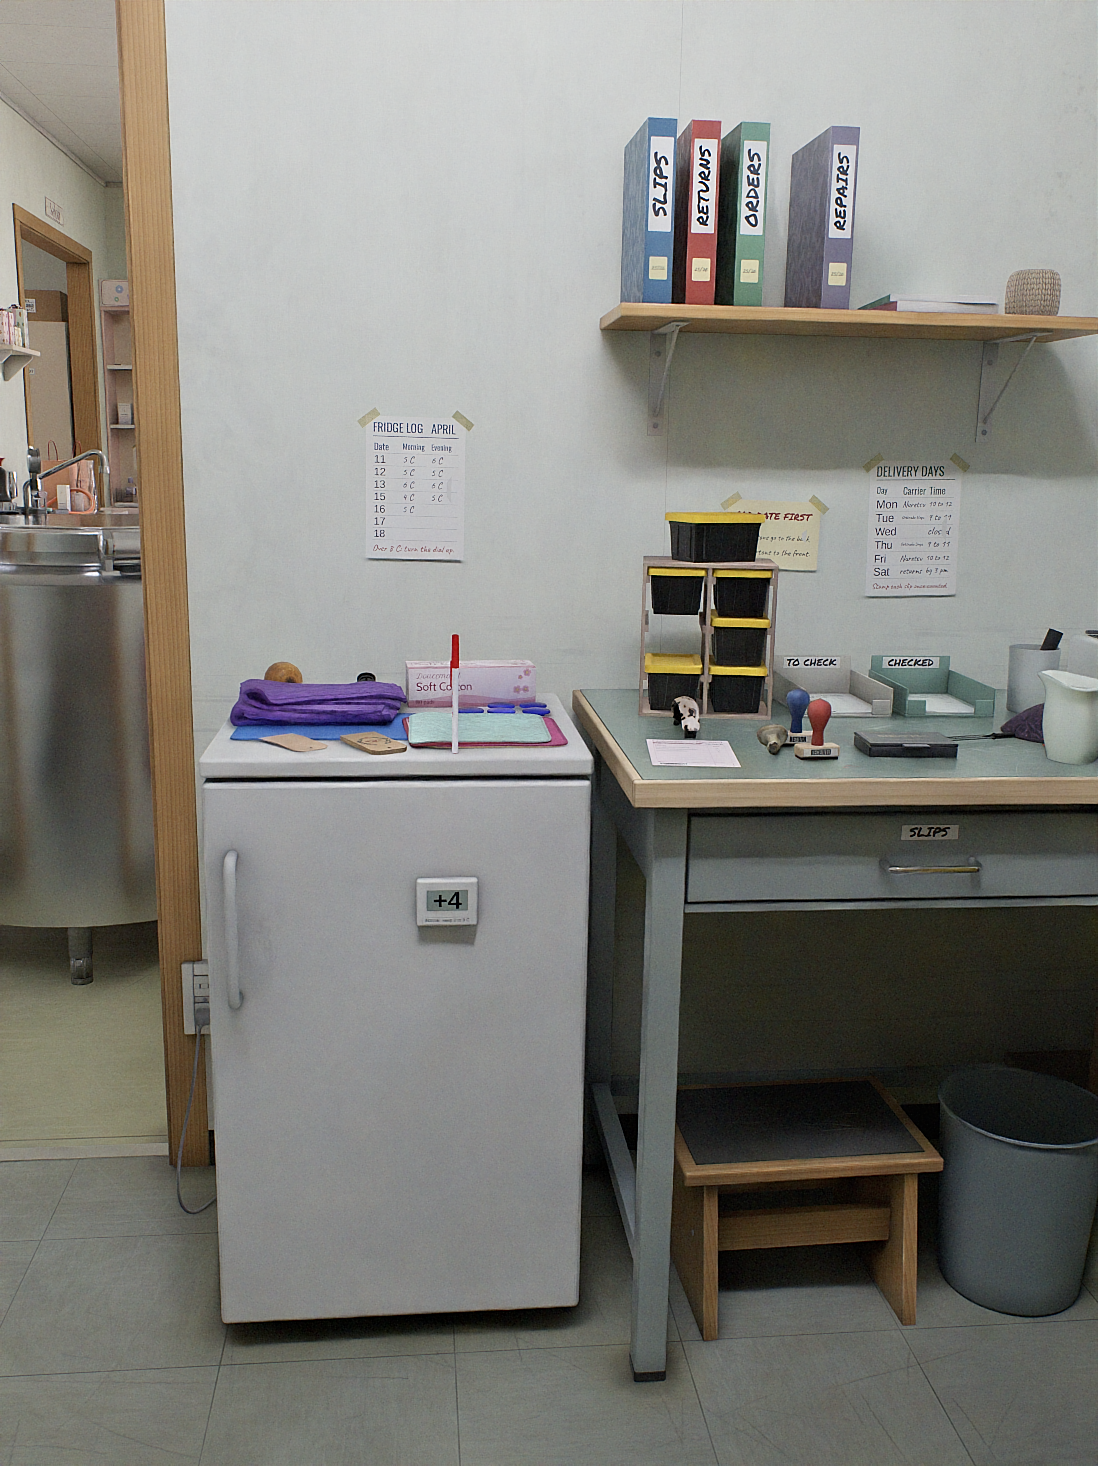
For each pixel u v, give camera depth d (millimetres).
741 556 1861
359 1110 1682
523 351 1977
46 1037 2655
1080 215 2020
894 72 1949
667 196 1767
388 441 1984
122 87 1845
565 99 1910
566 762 1616
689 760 1602
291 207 1902
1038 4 1950
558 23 1888
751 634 1842
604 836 2074
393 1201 1714
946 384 2053
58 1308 1822
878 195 1983
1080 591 2146
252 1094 1663
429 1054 1676
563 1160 1727
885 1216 1853
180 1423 1612
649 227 1772
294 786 1587
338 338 1947
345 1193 1705
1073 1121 1940
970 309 1836
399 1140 1697
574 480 2025
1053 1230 1802
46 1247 1960
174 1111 2161
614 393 2004
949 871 1558
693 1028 2237
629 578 2066
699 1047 2246
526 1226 1741
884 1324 1821
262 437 1965
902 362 2039
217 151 1877
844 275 1812
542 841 1633
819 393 2036
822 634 2117
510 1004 1673
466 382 1978
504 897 1643
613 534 2049
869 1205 1856
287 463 1976
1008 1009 2291
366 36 1866
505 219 1936
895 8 1930
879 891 1591
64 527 2800
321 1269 1724
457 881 1618
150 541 1969
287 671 1923
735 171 1787
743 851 1563
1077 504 2115
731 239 1810
